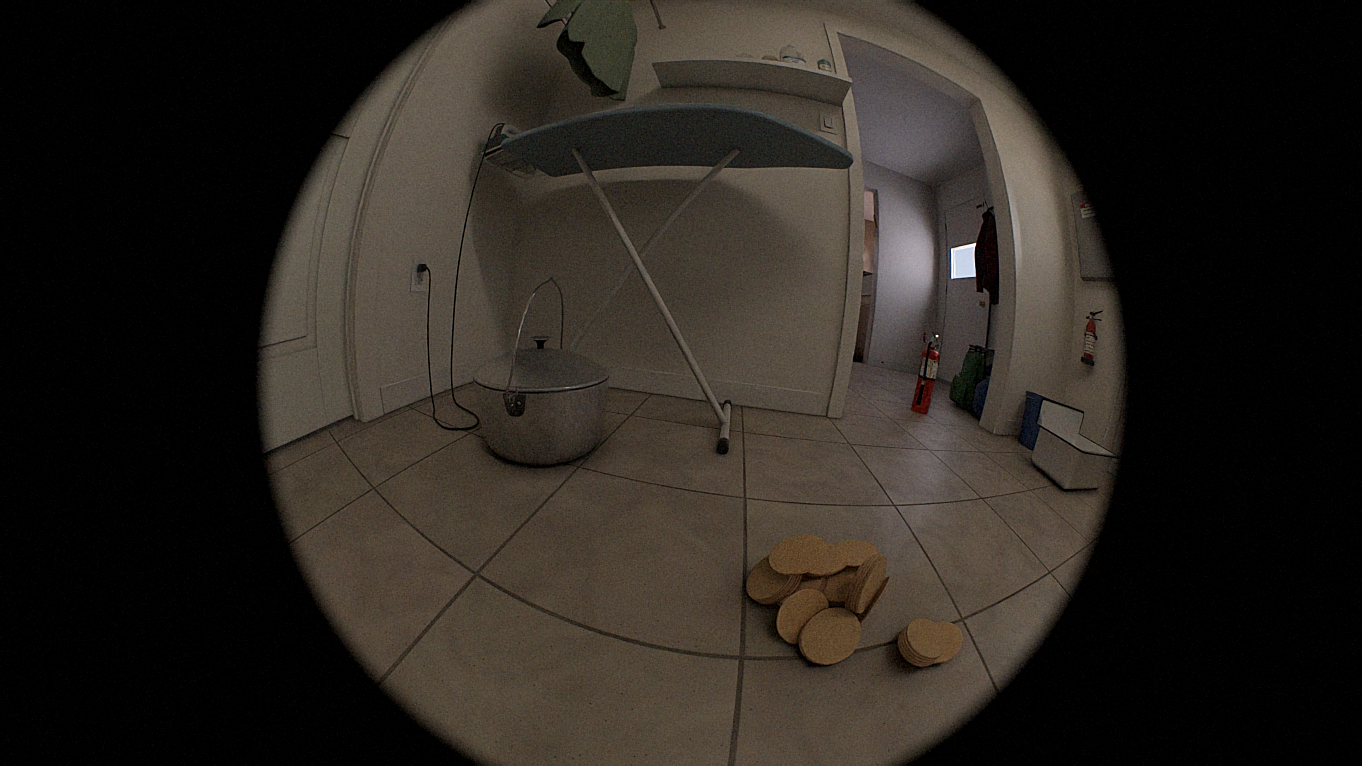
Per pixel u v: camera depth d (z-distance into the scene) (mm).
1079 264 489
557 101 922
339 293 361
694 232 1015
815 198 920
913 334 2822
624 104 908
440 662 112
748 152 754
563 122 583
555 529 393
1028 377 859
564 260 1100
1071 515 231
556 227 1074
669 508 495
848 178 875
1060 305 692
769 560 318
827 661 191
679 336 828
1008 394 897
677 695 171
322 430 332
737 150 737
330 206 218
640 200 1011
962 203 1855
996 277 1389
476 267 929
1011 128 472
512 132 694
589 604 275
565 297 1132
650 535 421
